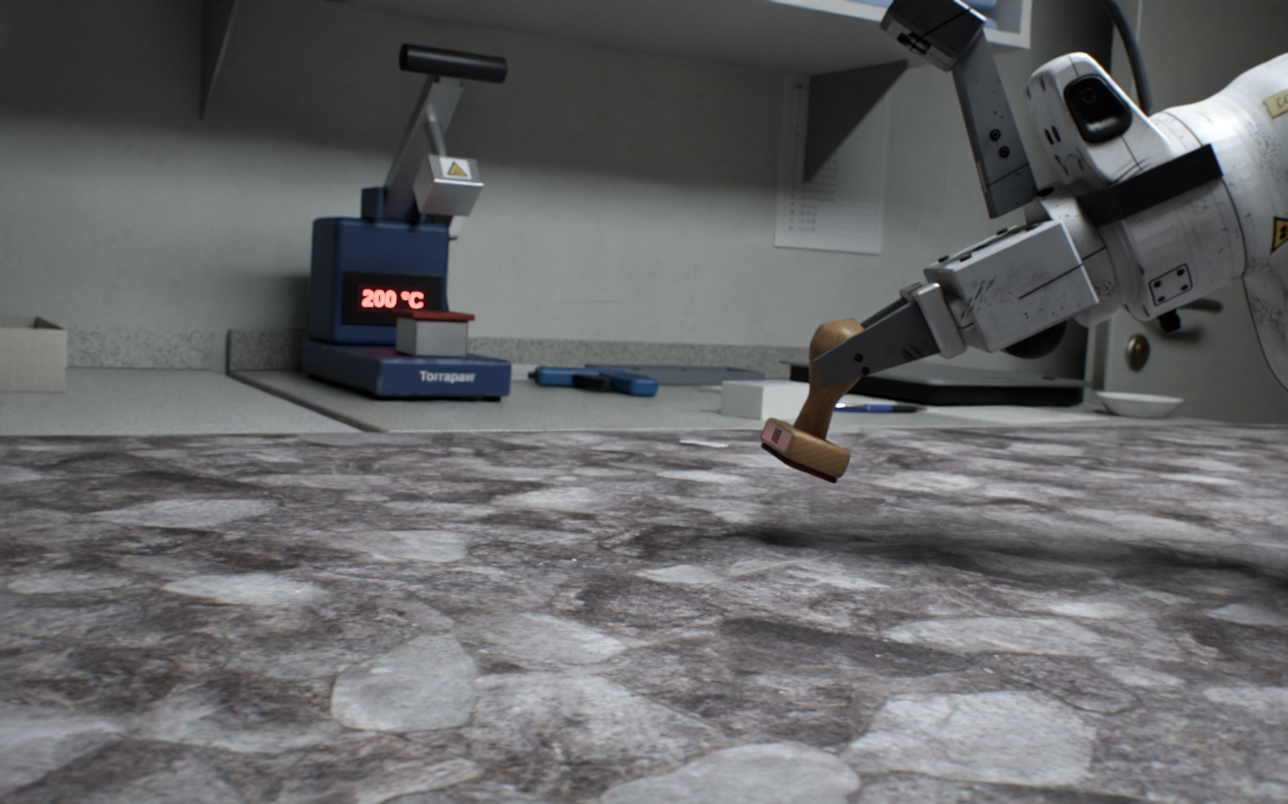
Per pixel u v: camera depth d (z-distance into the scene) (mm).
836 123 1968
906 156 2136
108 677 390
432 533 629
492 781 327
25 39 1499
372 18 1691
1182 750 379
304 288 1681
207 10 1564
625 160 1888
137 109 1564
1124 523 772
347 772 327
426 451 911
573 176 1850
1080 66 604
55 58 1516
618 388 1606
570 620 484
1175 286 608
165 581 508
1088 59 604
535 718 375
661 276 1935
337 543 595
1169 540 723
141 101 1566
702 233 1962
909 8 619
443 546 601
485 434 1025
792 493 815
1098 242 607
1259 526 789
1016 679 440
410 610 485
